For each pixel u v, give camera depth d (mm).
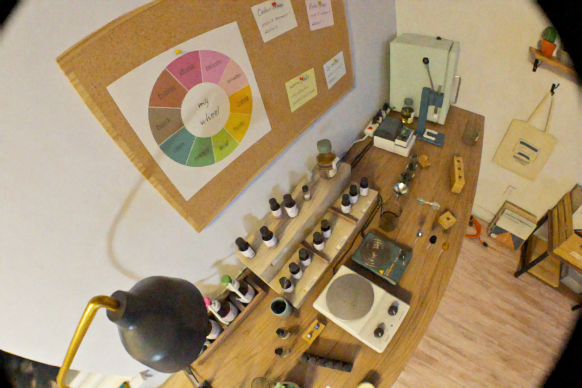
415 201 757
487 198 1253
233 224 657
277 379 517
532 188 884
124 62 272
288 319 632
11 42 119
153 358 156
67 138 258
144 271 476
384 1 767
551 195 768
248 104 503
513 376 617
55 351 308
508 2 411
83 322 137
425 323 497
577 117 419
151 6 252
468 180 729
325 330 580
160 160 401
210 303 549
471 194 688
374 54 884
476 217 1416
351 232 711
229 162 536
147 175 393
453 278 1224
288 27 476
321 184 765
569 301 631
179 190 462
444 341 998
